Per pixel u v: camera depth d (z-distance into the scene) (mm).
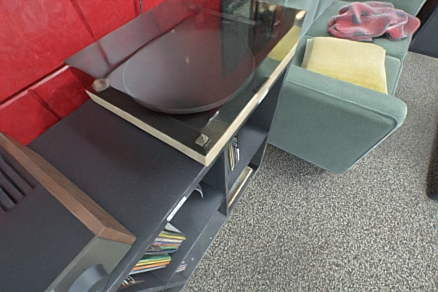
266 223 1032
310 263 924
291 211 1058
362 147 795
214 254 966
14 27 398
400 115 653
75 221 248
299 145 994
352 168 1173
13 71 427
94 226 241
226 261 947
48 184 276
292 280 892
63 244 234
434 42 1609
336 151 885
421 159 1180
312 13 1023
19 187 289
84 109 510
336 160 928
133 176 398
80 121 488
